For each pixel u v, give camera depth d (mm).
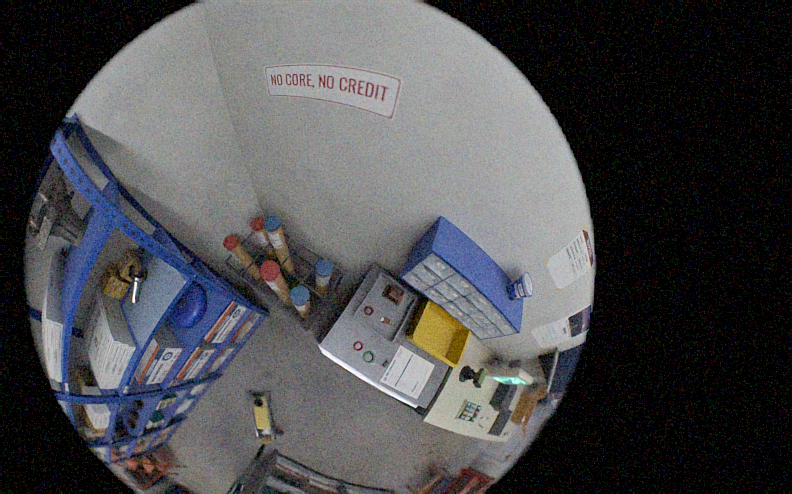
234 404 1391
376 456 1066
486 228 367
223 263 1416
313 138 568
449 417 572
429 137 315
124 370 401
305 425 1310
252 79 412
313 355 1620
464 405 567
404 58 161
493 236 359
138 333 487
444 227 460
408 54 143
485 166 249
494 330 403
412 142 363
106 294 467
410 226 622
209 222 1048
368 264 1069
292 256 1970
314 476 922
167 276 590
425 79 183
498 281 376
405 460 964
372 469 973
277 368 1571
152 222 662
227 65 357
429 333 798
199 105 491
